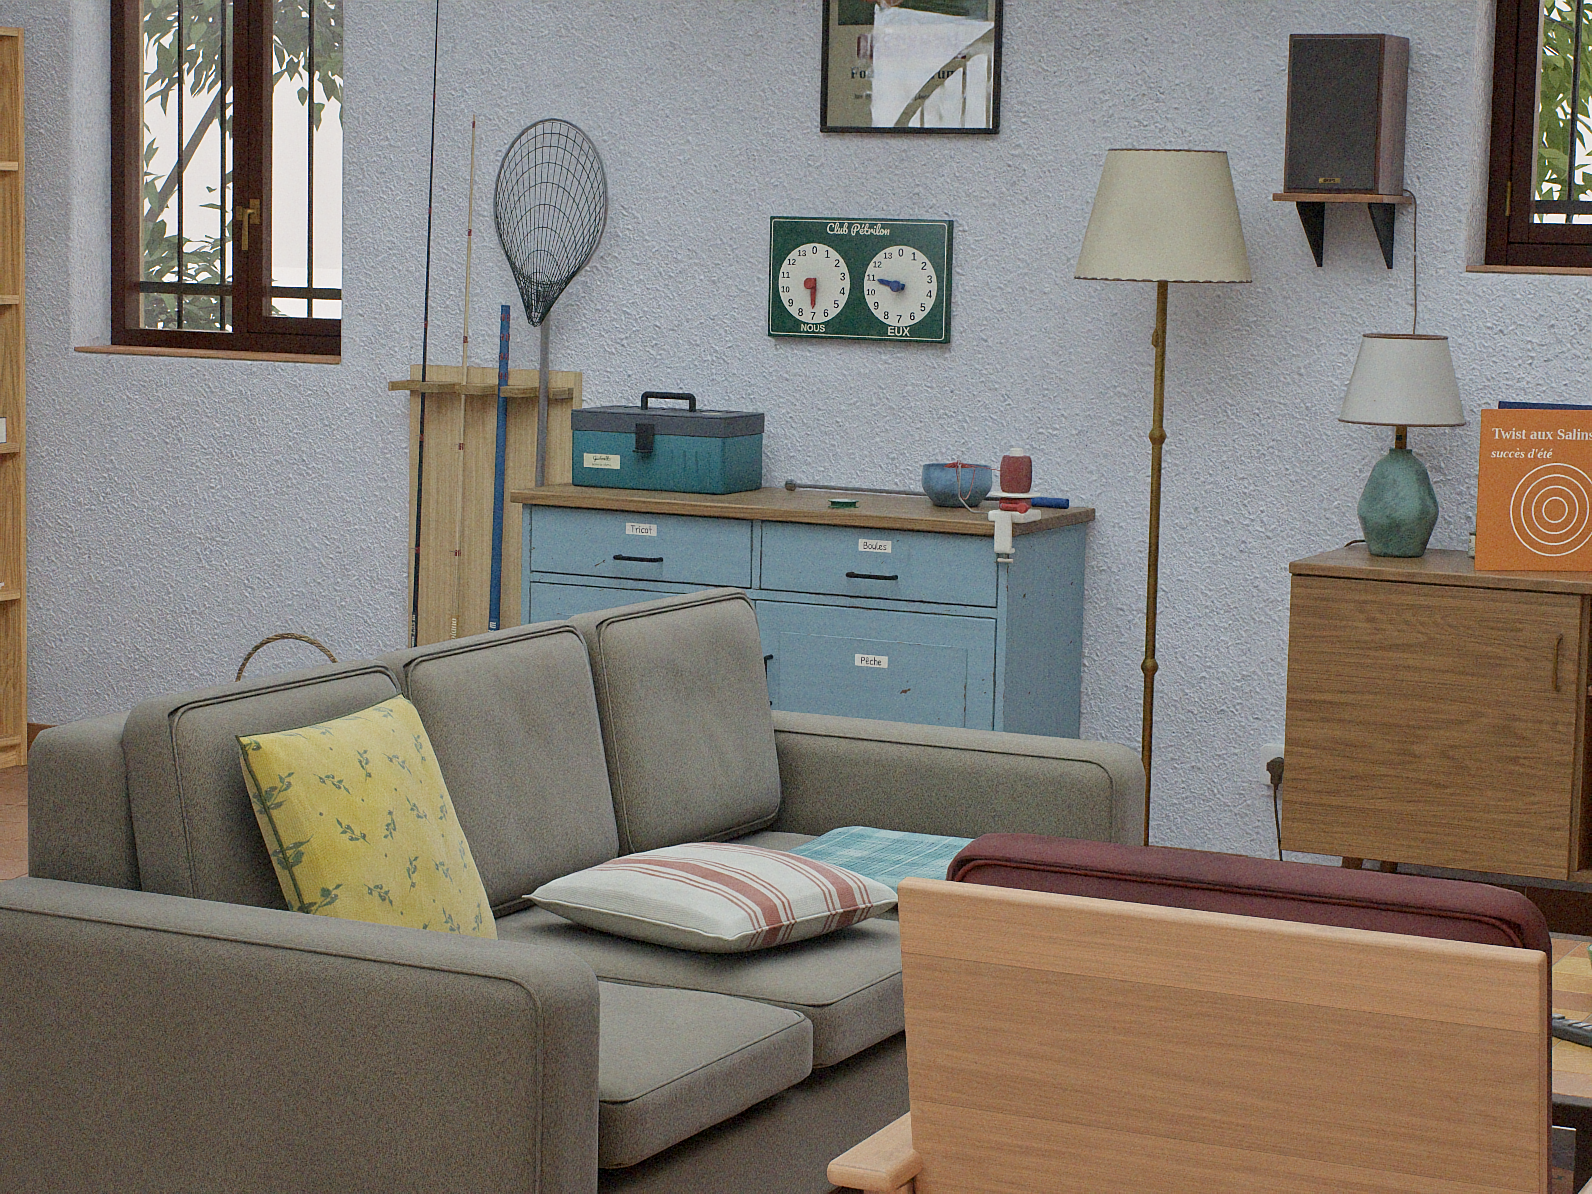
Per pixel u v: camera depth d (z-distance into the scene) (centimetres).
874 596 701.9
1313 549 705.5
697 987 447.1
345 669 449.5
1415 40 685.7
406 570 807.1
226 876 418.8
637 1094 394.5
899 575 698.8
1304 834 663.9
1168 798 725.3
